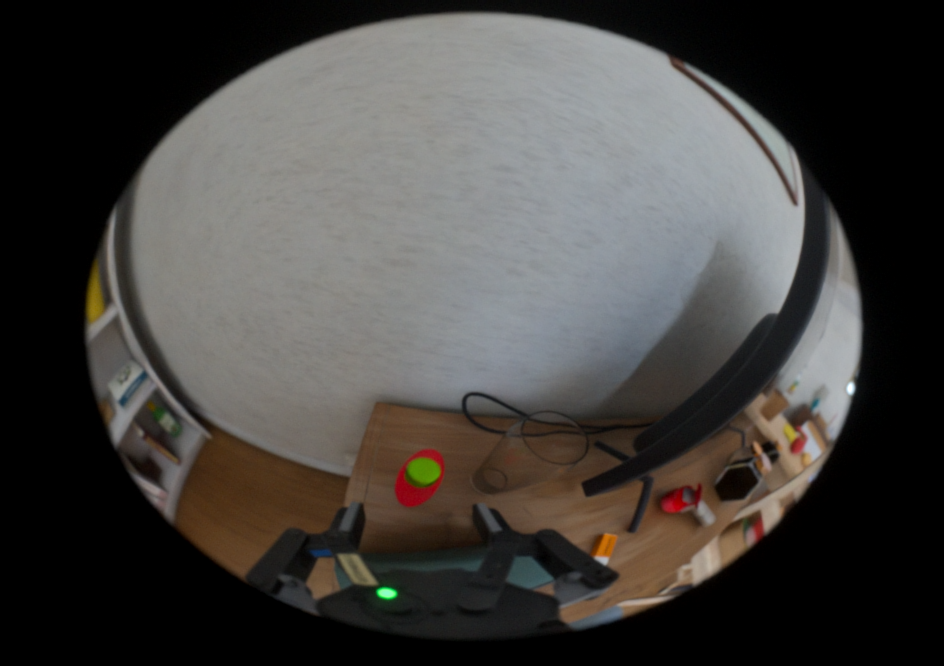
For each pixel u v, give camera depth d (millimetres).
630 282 203
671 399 362
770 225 123
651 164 123
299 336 228
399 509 143
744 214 130
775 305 225
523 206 161
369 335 230
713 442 109
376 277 193
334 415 328
